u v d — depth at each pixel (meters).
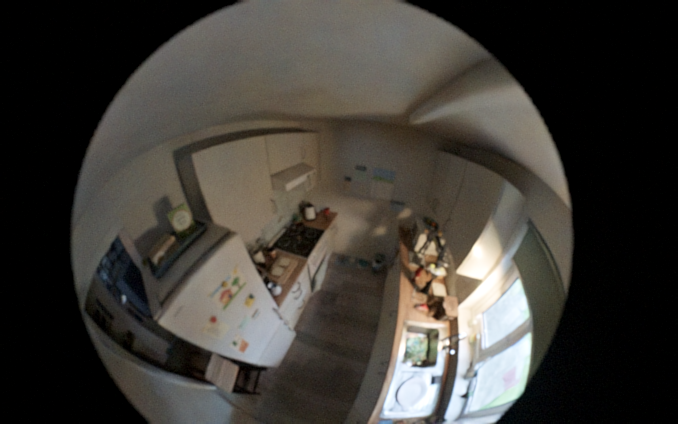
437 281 1.238
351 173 1.868
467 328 0.646
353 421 0.544
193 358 1.099
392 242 2.281
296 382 1.182
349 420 0.614
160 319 0.230
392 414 0.382
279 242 1.808
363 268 2.539
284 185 1.099
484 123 0.169
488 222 0.446
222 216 0.763
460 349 0.538
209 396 0.586
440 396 0.352
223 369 0.782
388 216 2.040
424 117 0.420
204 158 0.524
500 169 0.398
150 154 0.307
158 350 0.725
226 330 0.567
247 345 0.741
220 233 0.583
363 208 2.130
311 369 1.331
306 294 1.849
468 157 0.855
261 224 1.142
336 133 1.580
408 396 0.472
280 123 1.317
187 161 0.483
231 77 0.164
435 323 0.899
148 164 0.324
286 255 1.625
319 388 1.126
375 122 1.313
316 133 1.556
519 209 0.246
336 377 1.239
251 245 1.386
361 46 0.093
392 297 1.476
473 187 0.591
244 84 0.241
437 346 0.745
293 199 2.091
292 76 0.264
